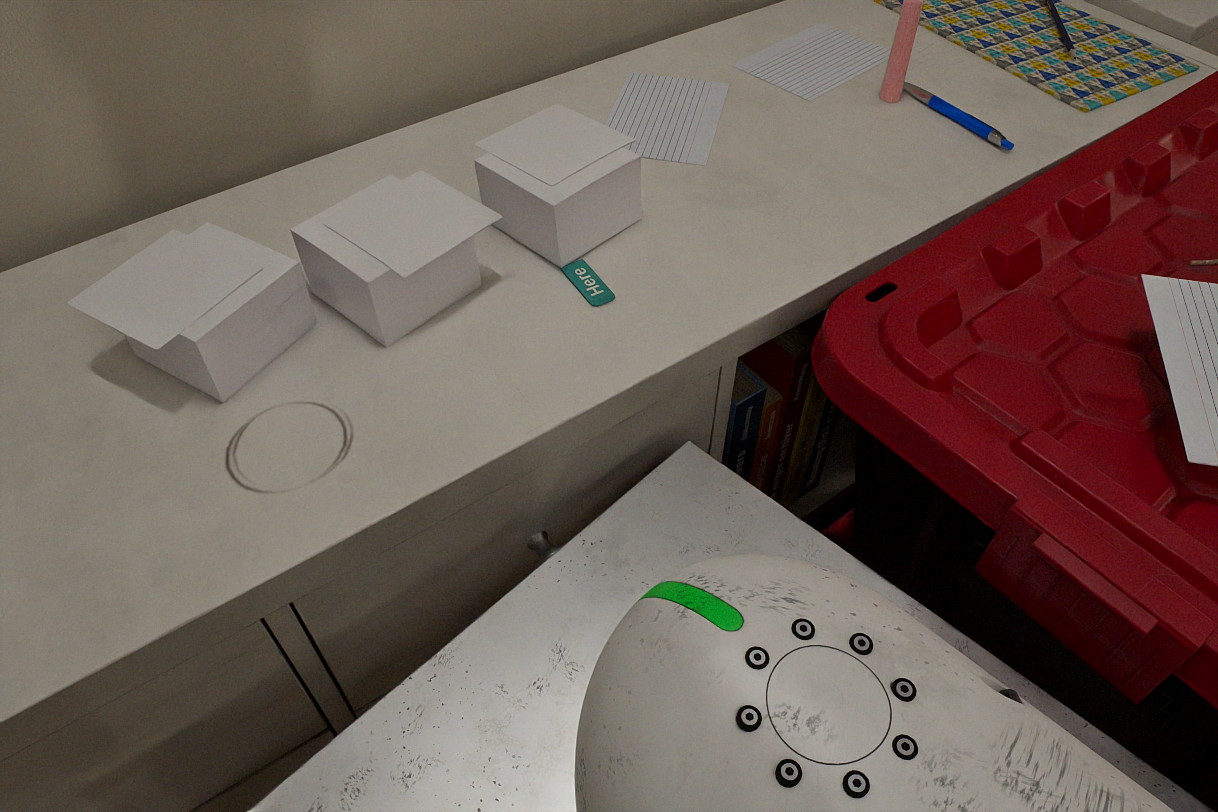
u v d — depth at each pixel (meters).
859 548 0.718
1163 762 0.536
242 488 0.508
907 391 0.534
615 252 0.658
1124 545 0.456
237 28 0.696
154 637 0.442
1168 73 0.856
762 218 0.687
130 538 0.484
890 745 0.212
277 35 0.720
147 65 0.669
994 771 0.209
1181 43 0.910
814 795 0.207
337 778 0.451
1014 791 0.205
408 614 0.578
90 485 0.509
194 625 0.454
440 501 0.517
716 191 0.713
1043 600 0.480
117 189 0.713
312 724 0.591
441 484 0.510
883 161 0.744
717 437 0.691
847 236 0.671
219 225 0.686
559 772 0.454
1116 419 0.538
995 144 0.764
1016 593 0.497
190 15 0.667
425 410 0.549
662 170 0.734
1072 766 0.217
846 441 1.003
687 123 0.786
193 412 0.549
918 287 0.590
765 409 0.760
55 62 0.627
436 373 0.572
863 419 0.551
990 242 0.624
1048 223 0.660
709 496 0.576
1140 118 0.763
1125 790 0.218
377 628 0.566
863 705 0.219
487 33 0.846
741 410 0.731
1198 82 0.812
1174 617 0.421
